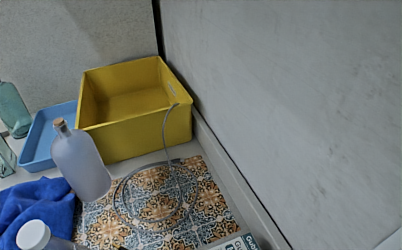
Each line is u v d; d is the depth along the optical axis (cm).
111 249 36.4
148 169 51.6
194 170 50.8
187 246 36.8
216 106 45.5
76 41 67.2
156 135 53.0
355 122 16.1
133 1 66.5
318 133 20.5
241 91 33.6
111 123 45.5
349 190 18.1
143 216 41.7
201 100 54.3
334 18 15.3
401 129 12.5
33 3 55.3
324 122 19.4
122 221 40.9
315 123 20.6
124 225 40.2
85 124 52.0
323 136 19.9
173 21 60.2
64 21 62.1
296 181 25.7
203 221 40.6
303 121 22.2
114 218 41.4
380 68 13.0
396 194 13.6
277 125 26.8
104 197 45.4
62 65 69.8
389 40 11.8
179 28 56.3
